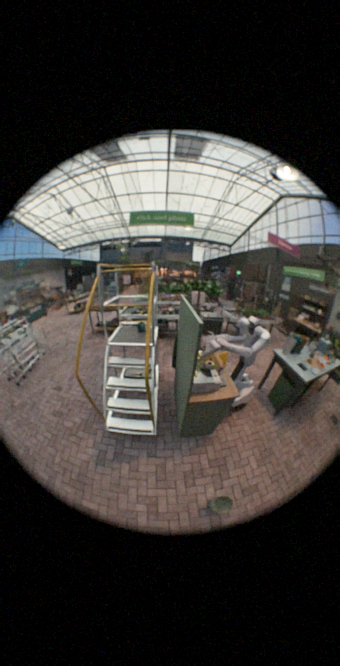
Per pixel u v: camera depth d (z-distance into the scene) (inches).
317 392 64.74
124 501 19.47
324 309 105.59
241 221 239.60
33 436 29.10
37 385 62.47
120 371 96.40
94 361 103.26
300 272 140.25
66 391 67.73
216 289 298.00
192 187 154.16
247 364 56.98
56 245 268.84
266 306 244.19
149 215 71.94
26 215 87.57
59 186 74.95
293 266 152.82
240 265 333.30
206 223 276.51
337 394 52.72
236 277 366.71
